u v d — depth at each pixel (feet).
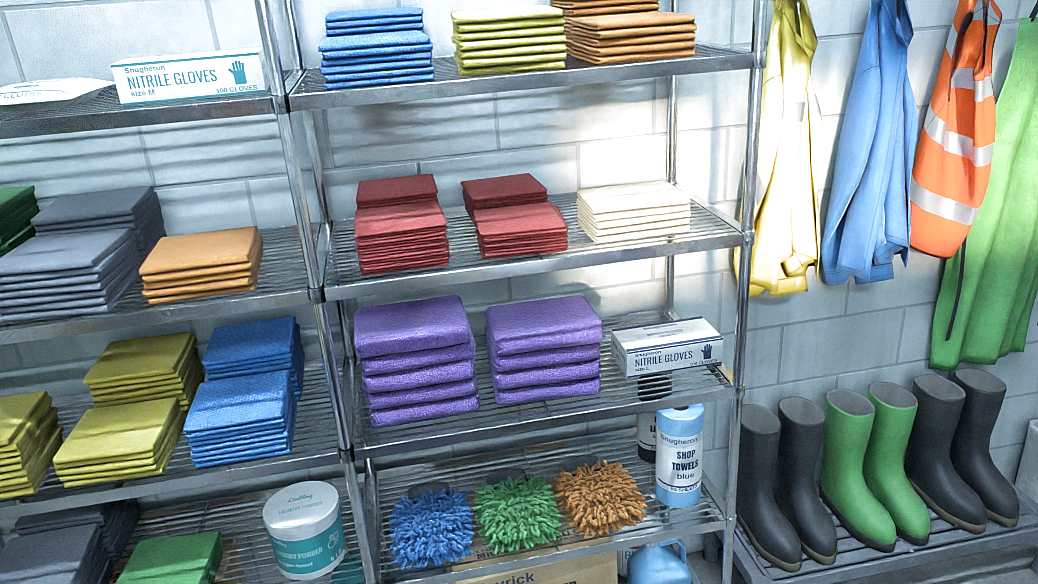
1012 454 8.496
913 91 6.523
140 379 5.399
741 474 7.299
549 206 5.254
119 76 4.087
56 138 5.348
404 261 4.743
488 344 5.627
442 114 5.812
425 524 5.974
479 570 5.681
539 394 5.411
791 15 5.687
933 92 6.392
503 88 4.343
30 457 4.867
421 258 4.760
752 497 7.225
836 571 6.898
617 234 5.023
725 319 7.044
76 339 5.924
